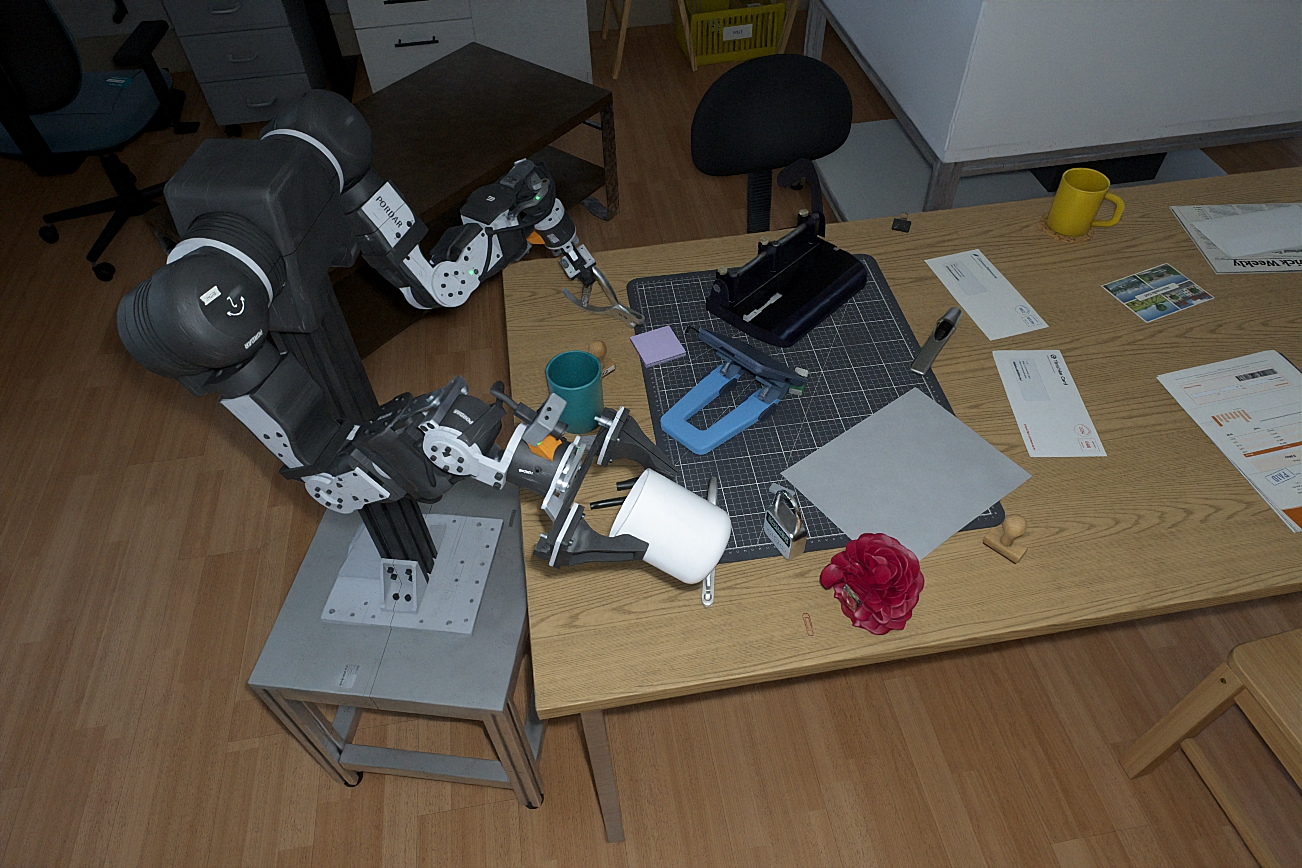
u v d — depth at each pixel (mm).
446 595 1373
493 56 2723
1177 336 1357
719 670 1003
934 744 1671
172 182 817
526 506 1170
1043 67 1664
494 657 1310
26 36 2175
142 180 3111
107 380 2418
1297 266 1455
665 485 764
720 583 1081
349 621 1347
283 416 827
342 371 1044
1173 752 1528
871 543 1004
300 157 851
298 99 944
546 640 1035
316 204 884
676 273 1498
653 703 1742
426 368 2414
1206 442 1212
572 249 1276
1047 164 1862
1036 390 1286
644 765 1659
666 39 3756
